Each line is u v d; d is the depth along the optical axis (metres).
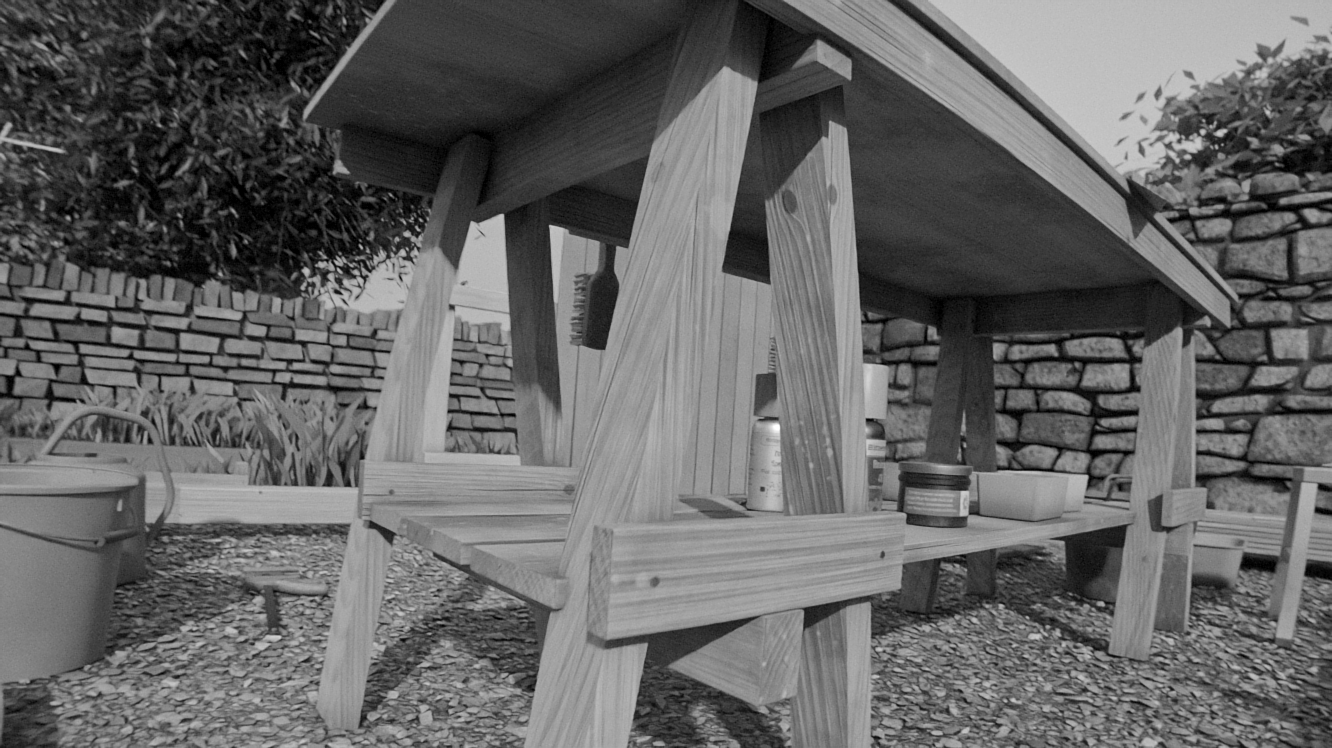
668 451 0.495
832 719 0.647
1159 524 1.302
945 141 0.864
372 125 0.918
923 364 4.262
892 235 1.305
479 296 3.116
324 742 0.771
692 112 0.540
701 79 0.543
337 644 0.846
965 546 0.871
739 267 1.383
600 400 0.535
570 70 0.755
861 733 0.648
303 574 1.606
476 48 0.709
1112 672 1.213
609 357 0.540
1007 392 3.801
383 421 0.891
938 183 1.014
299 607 1.322
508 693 1.007
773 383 1.056
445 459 3.027
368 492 0.826
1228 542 2.197
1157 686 1.126
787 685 0.540
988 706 1.051
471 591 1.619
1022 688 1.132
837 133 0.611
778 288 0.653
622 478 0.492
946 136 0.848
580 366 3.430
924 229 1.248
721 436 4.012
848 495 0.623
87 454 1.352
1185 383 1.447
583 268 3.431
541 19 0.650
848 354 0.620
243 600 1.328
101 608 0.892
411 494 0.860
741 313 4.100
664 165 0.550
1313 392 2.696
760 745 0.889
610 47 0.700
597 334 1.271
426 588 1.609
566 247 3.370
